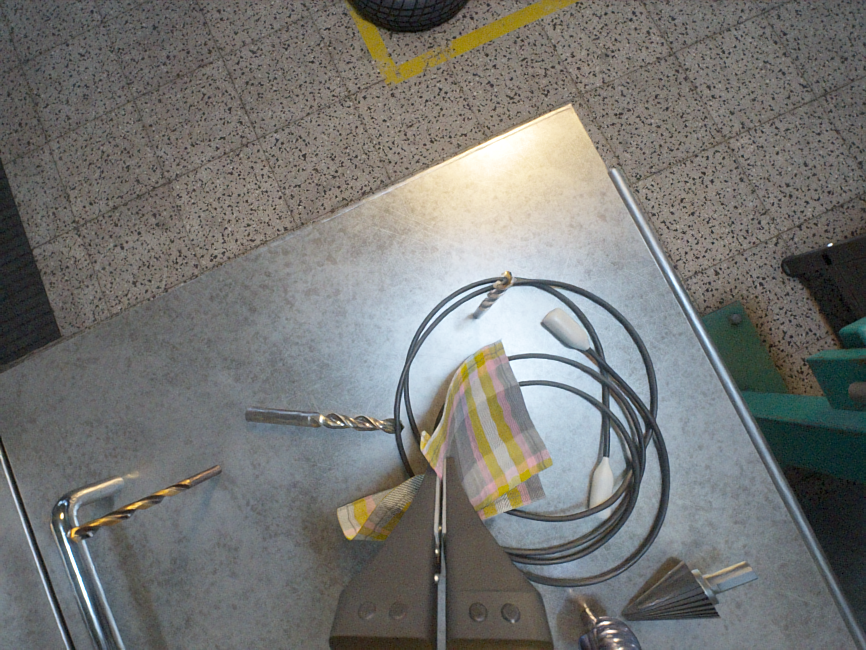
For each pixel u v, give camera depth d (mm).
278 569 237
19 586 244
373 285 250
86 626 195
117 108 1111
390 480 239
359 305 249
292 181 1066
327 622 233
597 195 249
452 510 132
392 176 1055
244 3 1122
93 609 197
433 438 154
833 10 1040
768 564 225
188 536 242
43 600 242
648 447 234
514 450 232
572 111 254
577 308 239
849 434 546
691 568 227
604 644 188
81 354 255
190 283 256
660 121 1035
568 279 245
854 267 829
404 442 241
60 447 250
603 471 225
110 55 1128
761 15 1048
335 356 247
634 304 242
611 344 240
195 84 1106
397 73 1080
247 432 246
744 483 229
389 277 250
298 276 253
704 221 1006
